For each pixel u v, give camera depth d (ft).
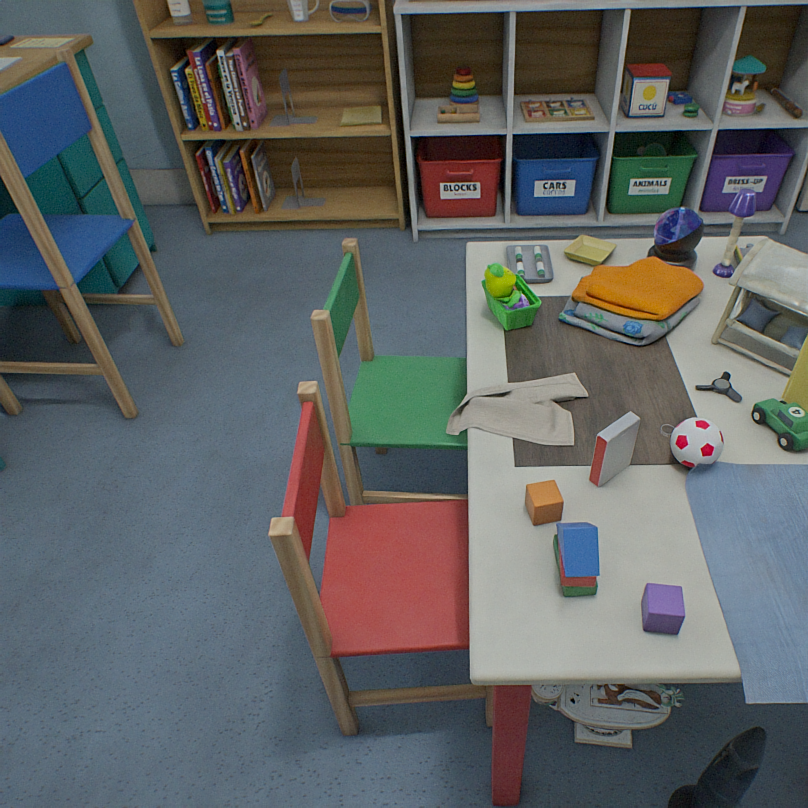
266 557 4.783
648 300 3.718
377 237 8.383
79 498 5.239
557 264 4.382
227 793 3.628
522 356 3.638
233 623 4.395
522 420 3.221
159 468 5.464
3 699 4.045
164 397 6.137
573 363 3.583
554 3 6.476
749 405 3.312
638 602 2.502
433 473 5.359
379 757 3.750
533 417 3.208
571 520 2.798
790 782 3.611
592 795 3.583
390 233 8.456
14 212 6.591
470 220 8.184
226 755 3.776
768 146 8.290
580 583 2.464
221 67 7.257
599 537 2.730
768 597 2.501
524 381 3.478
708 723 3.852
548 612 2.479
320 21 7.129
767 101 7.814
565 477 2.979
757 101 7.821
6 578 4.695
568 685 3.644
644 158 7.668
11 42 6.443
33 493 5.288
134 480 5.370
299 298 7.355
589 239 4.519
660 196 8.040
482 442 3.156
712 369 3.530
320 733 3.855
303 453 2.897
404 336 6.778
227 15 7.055
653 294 3.814
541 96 8.123
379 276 7.672
